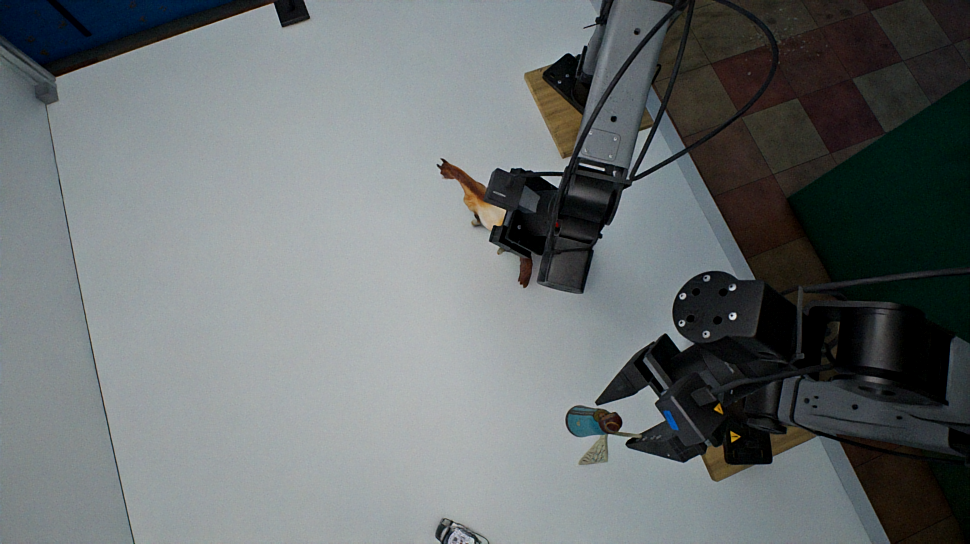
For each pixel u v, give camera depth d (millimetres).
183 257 893
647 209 913
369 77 979
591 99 521
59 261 853
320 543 782
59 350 780
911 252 1375
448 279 883
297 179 928
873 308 357
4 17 1688
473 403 833
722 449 799
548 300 874
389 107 963
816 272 1712
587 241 592
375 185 925
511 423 825
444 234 902
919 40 1937
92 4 1770
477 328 862
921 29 1949
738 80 1890
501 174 626
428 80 977
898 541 1508
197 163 936
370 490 801
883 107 1864
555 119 938
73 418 757
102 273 886
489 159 937
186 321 866
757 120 1850
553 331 861
